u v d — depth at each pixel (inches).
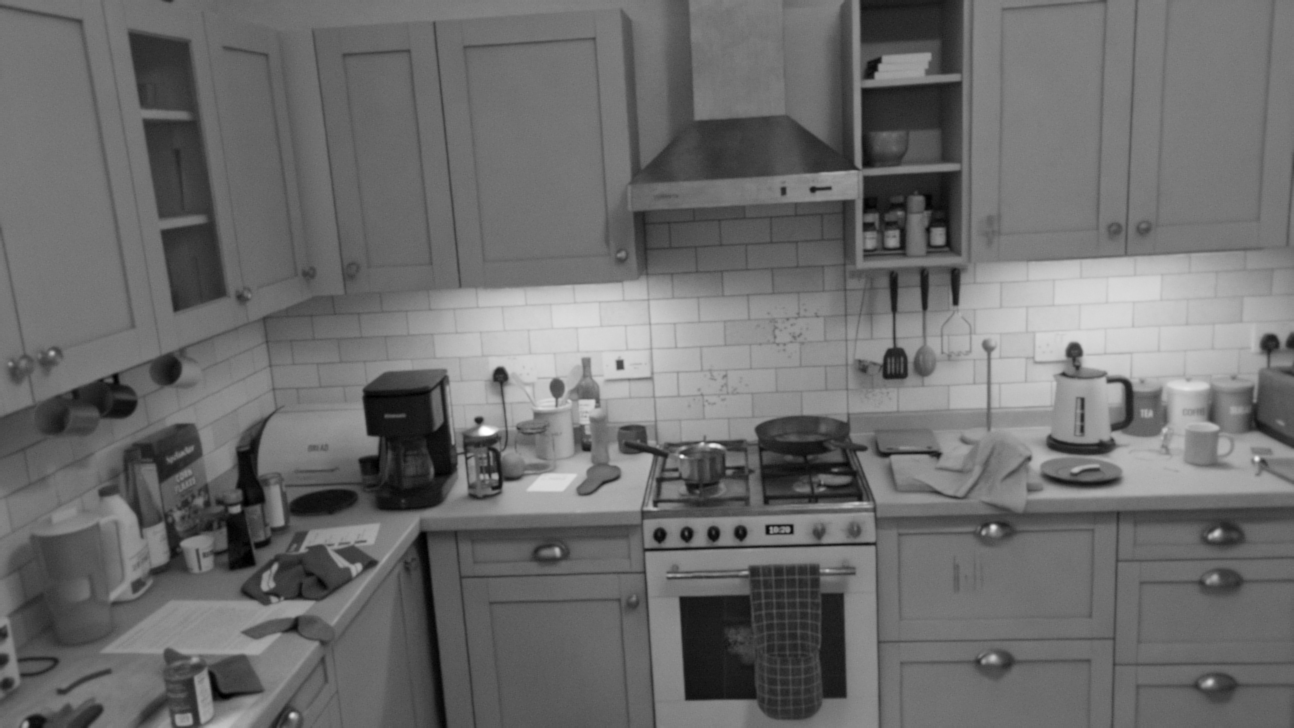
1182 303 123.59
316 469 121.30
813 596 105.44
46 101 73.54
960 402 127.89
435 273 116.49
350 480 121.12
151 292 84.76
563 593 111.20
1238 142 108.09
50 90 74.03
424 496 110.89
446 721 121.01
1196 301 123.42
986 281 124.60
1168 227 110.02
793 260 125.65
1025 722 110.93
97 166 78.94
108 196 80.12
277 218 109.21
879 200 123.07
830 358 127.85
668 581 109.23
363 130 114.01
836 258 125.24
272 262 107.56
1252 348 124.04
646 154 124.51
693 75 113.11
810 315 126.91
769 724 111.86
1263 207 108.97
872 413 128.94
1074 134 109.00
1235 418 120.15
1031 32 107.21
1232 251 112.16
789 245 125.31
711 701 111.78
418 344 131.12
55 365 71.00
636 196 106.89
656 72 122.45
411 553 110.74
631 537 109.32
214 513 101.15
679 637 110.48
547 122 112.45
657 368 129.63
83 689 75.35
